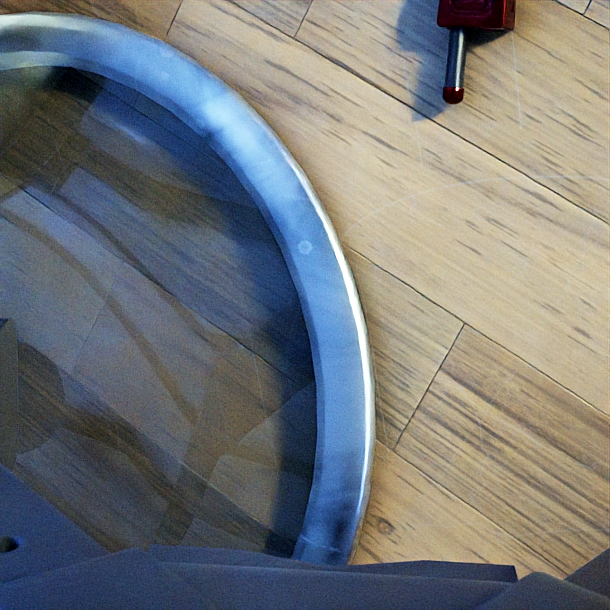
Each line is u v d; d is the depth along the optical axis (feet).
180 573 0.356
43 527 0.335
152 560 0.304
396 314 1.234
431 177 1.210
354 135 1.242
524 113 1.166
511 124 1.172
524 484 1.188
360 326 1.224
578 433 1.163
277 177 1.246
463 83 1.190
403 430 1.240
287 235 1.241
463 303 1.203
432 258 1.214
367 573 0.368
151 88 1.298
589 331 1.152
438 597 0.350
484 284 1.193
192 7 1.312
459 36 1.164
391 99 1.222
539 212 1.166
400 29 1.214
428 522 1.233
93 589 0.290
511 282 1.182
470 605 0.347
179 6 1.320
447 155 1.201
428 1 1.200
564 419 1.168
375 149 1.233
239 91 1.294
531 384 1.179
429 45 1.202
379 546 1.258
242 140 1.259
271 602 0.344
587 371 1.156
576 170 1.148
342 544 1.243
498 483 1.199
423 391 1.227
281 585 0.352
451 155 1.199
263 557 0.374
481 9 1.147
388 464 1.248
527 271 1.174
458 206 1.200
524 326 1.179
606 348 1.147
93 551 0.324
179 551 0.375
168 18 1.326
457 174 1.198
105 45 1.323
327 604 0.344
